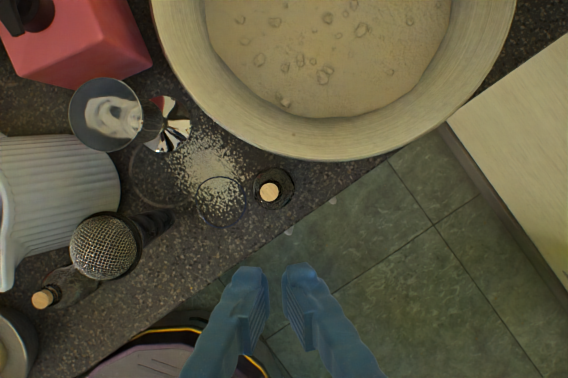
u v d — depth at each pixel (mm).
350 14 464
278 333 1373
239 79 500
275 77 492
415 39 480
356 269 1345
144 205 525
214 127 514
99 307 538
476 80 434
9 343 515
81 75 448
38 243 394
